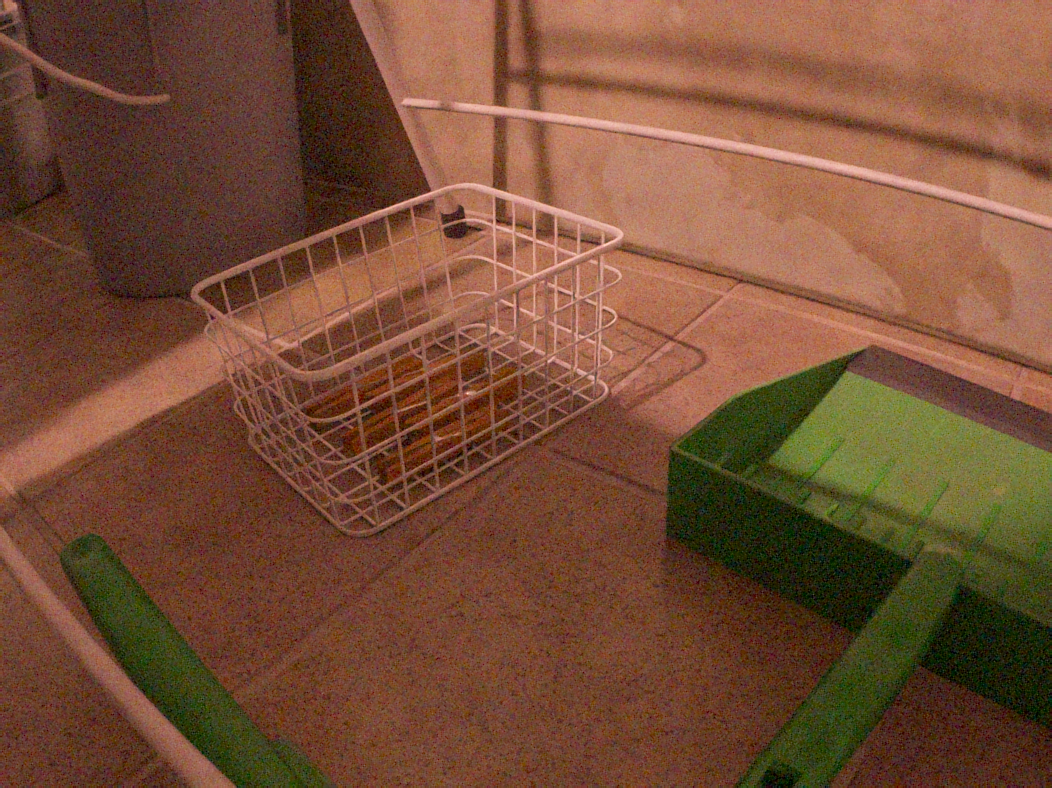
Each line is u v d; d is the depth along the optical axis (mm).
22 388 525
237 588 358
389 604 347
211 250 617
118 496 417
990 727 264
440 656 322
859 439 412
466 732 291
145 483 426
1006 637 258
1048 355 451
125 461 444
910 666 236
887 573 289
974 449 396
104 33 495
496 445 436
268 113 606
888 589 291
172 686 224
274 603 349
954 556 336
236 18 542
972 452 394
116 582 257
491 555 369
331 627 339
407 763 280
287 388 497
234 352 540
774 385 399
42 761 273
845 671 230
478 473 416
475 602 346
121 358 548
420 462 414
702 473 337
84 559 266
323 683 312
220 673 316
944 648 282
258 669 319
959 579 266
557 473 414
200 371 522
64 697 302
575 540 373
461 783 272
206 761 146
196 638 332
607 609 338
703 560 357
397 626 336
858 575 299
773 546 326
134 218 584
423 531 385
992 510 356
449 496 404
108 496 417
